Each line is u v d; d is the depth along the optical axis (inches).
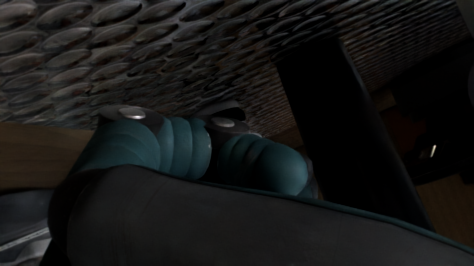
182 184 3.60
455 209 20.74
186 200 3.45
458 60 12.89
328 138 7.62
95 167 4.08
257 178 5.22
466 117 13.04
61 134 7.72
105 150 4.31
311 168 5.43
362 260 2.98
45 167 9.18
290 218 3.24
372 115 7.72
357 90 7.75
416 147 14.31
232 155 5.33
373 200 7.39
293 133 17.59
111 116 5.13
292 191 5.22
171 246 3.29
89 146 4.54
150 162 4.62
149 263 3.32
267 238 3.16
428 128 14.49
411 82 13.71
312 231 3.16
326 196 7.81
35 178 9.66
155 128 5.17
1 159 7.71
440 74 13.13
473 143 13.28
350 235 3.10
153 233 3.36
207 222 3.31
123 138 4.59
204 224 3.30
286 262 3.06
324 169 7.71
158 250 3.31
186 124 5.37
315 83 7.71
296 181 5.19
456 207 20.73
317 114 7.69
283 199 3.41
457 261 2.96
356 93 7.72
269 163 5.18
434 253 3.00
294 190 5.23
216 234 3.25
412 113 14.40
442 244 3.07
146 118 5.25
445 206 20.82
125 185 3.59
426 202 20.97
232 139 5.40
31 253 15.78
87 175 3.88
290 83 7.94
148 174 3.69
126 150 4.40
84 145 8.81
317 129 7.70
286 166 5.16
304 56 7.78
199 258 3.22
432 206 20.91
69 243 3.59
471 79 5.72
